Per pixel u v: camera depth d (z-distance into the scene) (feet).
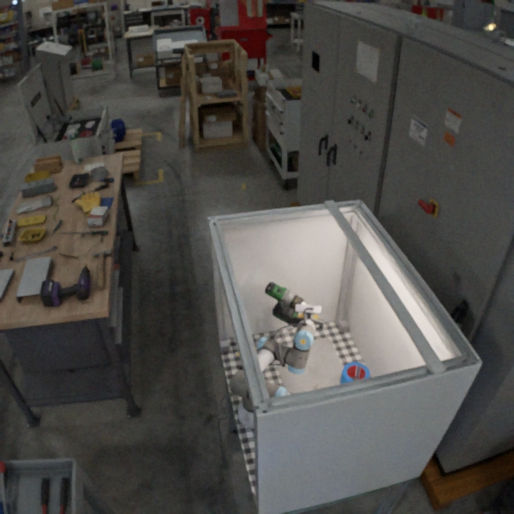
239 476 7.344
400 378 3.514
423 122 5.987
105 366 8.447
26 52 30.312
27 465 4.608
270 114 15.478
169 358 9.488
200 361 9.432
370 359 6.080
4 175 16.968
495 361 5.185
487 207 4.897
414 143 6.339
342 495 4.627
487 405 5.393
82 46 20.655
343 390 3.439
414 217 6.692
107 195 9.273
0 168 17.572
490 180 4.761
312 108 10.746
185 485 7.183
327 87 9.498
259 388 3.466
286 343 6.638
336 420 3.512
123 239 11.894
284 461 3.767
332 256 6.185
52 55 20.153
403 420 3.804
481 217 5.042
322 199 11.037
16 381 8.815
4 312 6.412
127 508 6.771
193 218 13.924
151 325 10.269
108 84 27.354
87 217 8.581
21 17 28.404
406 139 6.553
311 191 11.855
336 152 9.607
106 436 7.905
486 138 4.692
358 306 6.292
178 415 8.346
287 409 3.274
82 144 11.358
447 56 5.143
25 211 8.783
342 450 3.885
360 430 3.720
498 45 6.251
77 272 7.206
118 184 9.660
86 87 27.169
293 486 4.160
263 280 6.176
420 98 5.938
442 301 6.181
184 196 15.039
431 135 5.846
